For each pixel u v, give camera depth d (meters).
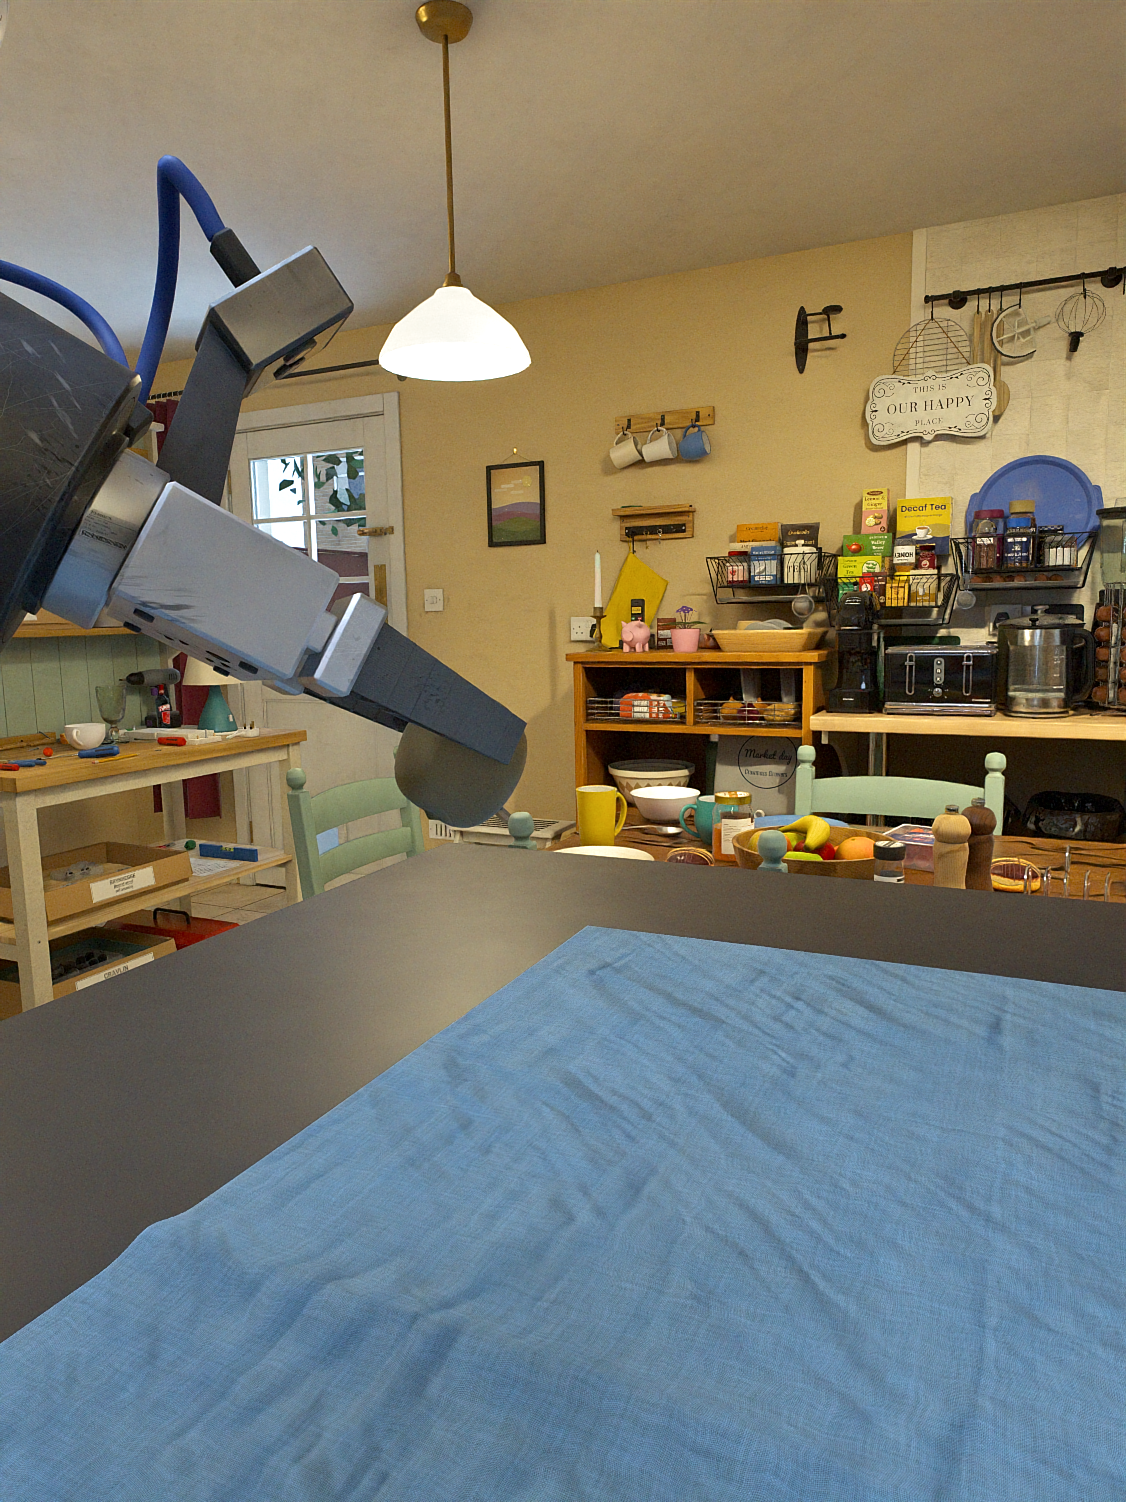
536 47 2.047
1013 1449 0.379
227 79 2.145
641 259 3.285
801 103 2.295
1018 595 3.081
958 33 2.027
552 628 3.801
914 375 3.126
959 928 0.998
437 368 2.149
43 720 3.009
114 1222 0.536
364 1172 0.577
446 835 4.163
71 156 2.483
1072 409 2.953
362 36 1.997
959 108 2.332
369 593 4.160
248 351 0.317
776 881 1.185
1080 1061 0.700
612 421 3.589
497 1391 0.407
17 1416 0.404
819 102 2.292
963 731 2.629
